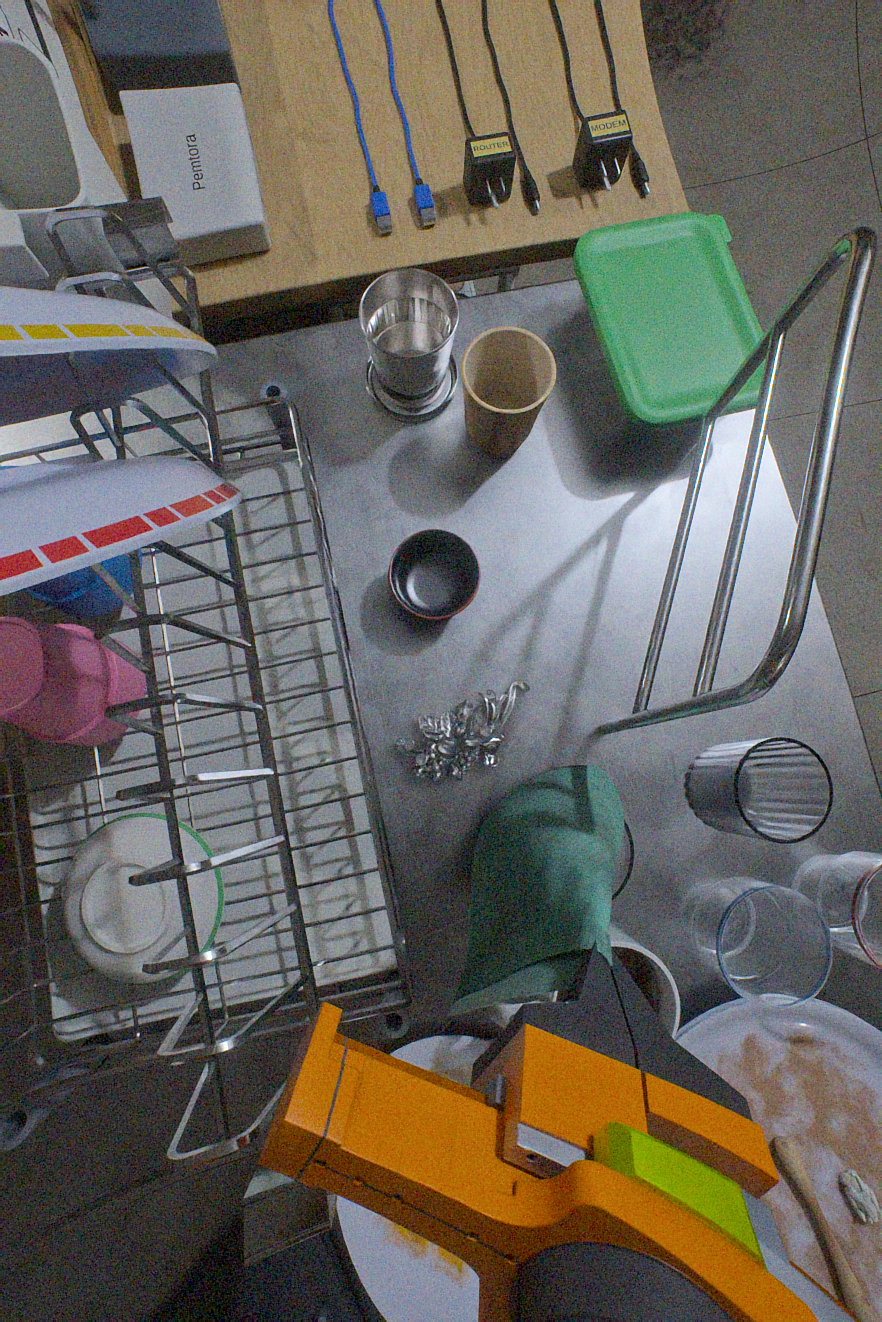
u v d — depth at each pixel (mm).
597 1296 148
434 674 541
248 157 584
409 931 505
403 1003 408
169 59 603
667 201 628
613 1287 148
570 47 656
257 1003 493
